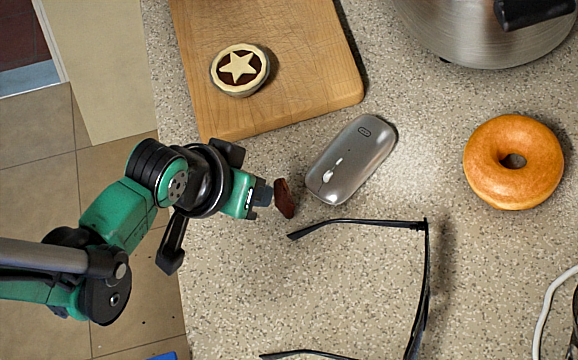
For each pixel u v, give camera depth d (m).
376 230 1.089
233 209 0.919
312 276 1.067
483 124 1.107
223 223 1.118
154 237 2.269
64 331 2.164
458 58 1.171
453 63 1.204
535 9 1.075
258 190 0.986
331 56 1.208
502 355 0.992
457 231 1.076
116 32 2.222
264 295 1.061
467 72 1.194
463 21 1.127
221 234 1.110
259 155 1.163
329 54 1.211
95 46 2.236
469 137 1.142
